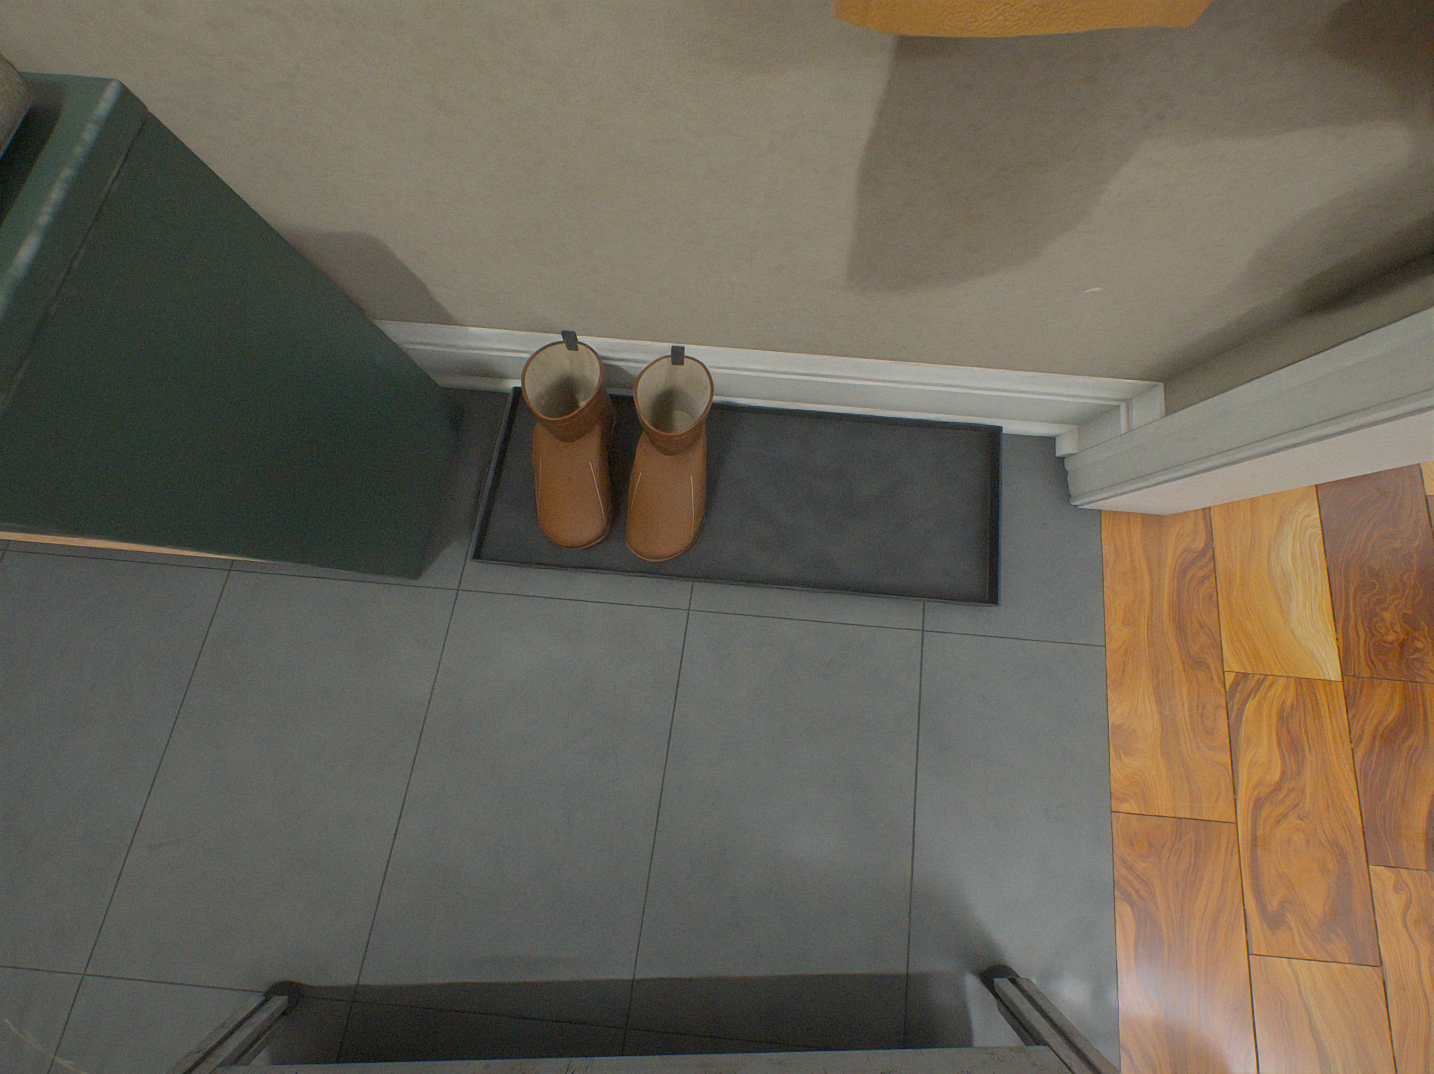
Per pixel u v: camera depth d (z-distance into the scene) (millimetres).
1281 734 609
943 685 619
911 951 556
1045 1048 447
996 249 401
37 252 244
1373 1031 541
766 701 614
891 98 294
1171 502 614
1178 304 445
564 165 359
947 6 182
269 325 380
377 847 576
